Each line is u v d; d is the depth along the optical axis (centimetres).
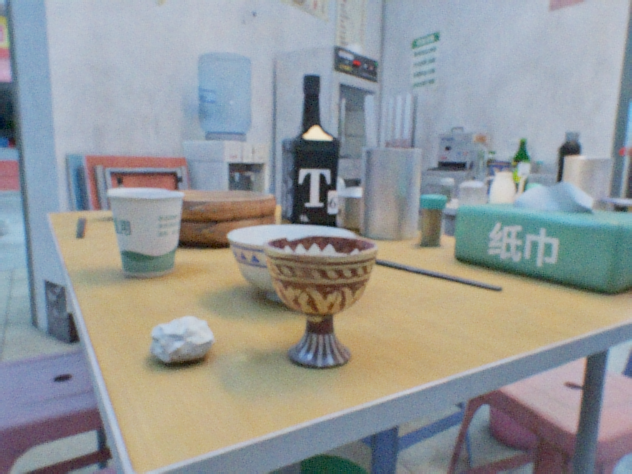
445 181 148.7
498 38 301.6
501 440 142.9
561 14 265.6
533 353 32.0
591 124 255.7
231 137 233.7
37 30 193.3
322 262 26.4
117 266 54.3
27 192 217.5
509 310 41.4
